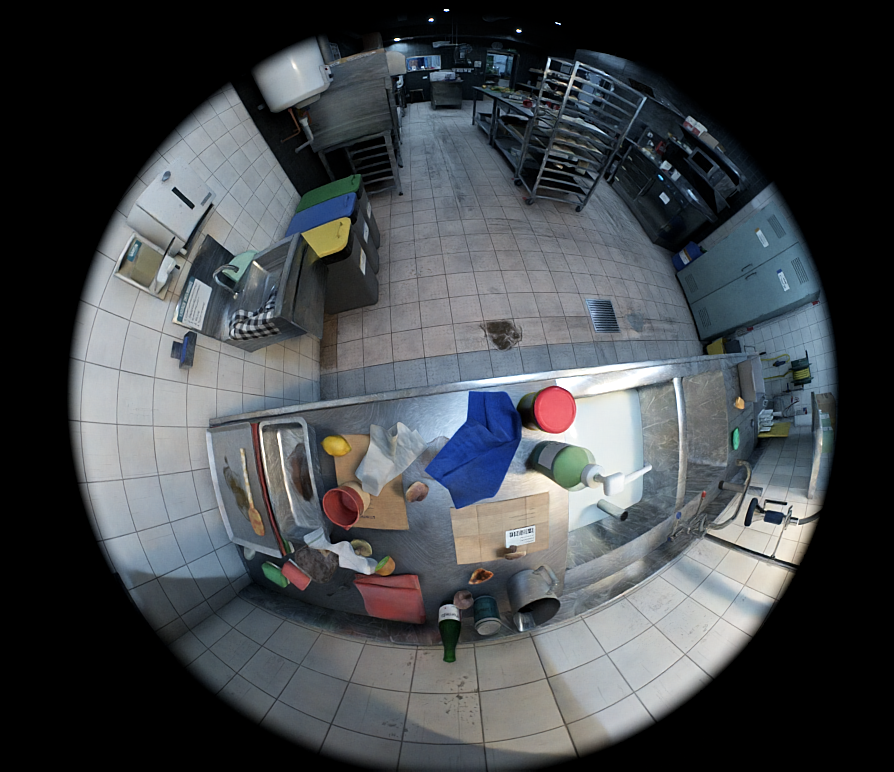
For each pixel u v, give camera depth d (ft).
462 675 0.707
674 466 1.596
